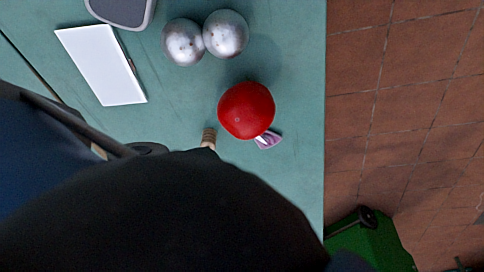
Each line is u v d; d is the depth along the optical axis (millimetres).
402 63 1113
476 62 1105
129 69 292
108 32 262
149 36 271
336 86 1200
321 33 267
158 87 316
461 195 1834
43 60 292
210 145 350
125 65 288
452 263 2767
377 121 1350
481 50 1067
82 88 318
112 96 318
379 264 1646
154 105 336
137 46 279
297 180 451
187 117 350
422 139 1440
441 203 1913
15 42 277
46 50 283
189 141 383
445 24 995
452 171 1641
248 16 256
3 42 277
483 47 1058
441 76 1156
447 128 1379
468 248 2484
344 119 1343
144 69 299
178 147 393
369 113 1313
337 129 1394
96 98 329
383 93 1225
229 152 400
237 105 262
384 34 1025
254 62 291
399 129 1389
